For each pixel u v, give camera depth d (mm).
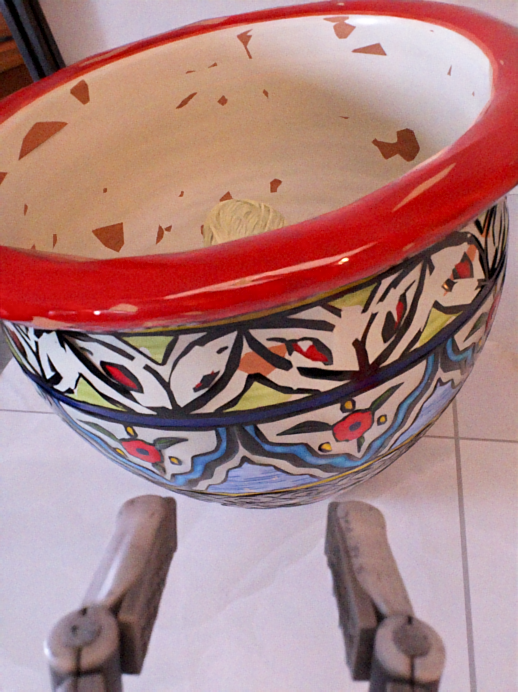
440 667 83
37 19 542
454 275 194
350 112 346
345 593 102
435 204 146
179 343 173
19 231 288
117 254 386
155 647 324
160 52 331
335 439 208
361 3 299
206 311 141
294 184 407
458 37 246
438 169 155
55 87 306
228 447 203
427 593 317
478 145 160
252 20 325
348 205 151
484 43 226
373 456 235
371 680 90
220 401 189
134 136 355
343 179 389
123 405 199
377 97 323
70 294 147
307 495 256
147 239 402
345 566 104
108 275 147
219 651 316
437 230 146
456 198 147
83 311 146
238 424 194
